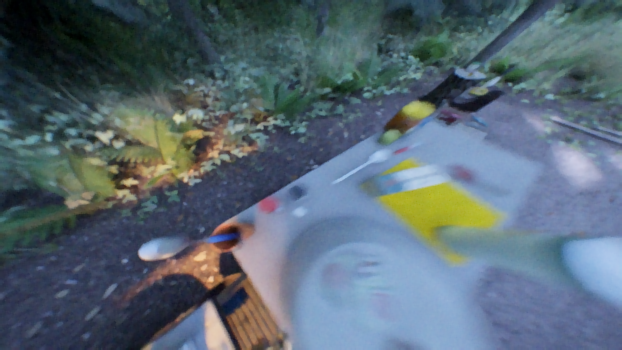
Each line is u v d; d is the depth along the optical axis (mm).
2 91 1153
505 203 385
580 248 160
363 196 392
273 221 351
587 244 161
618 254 154
